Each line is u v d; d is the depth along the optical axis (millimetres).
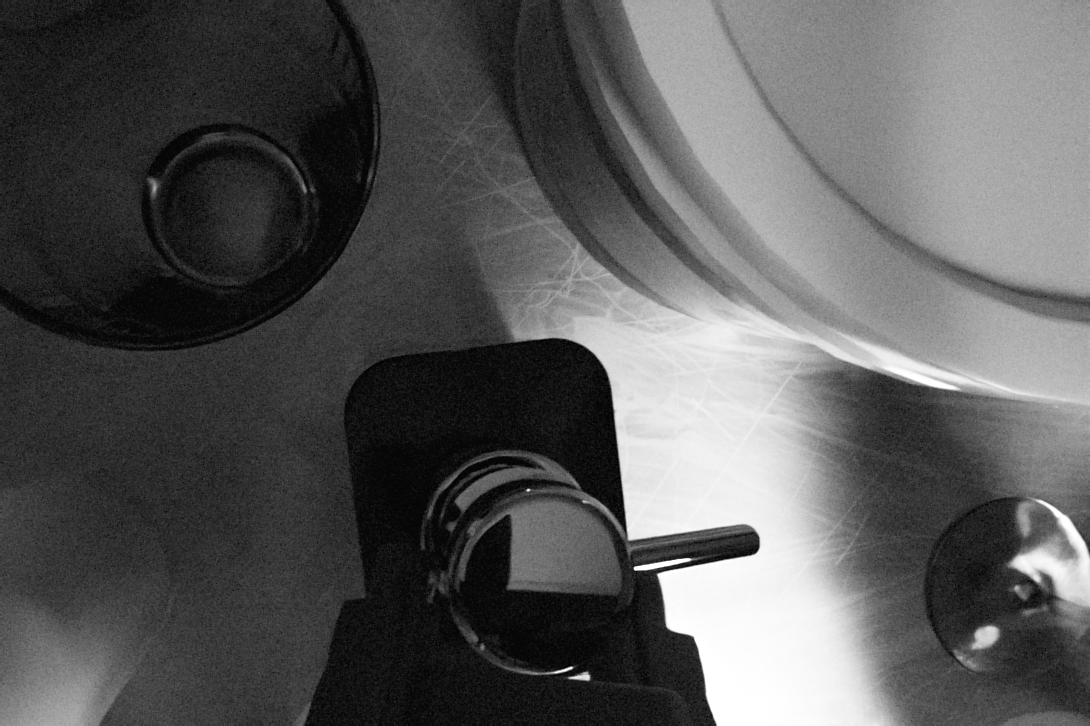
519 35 347
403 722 108
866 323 192
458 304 373
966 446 410
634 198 253
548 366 254
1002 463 413
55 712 323
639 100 193
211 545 360
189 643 360
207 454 359
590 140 260
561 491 188
